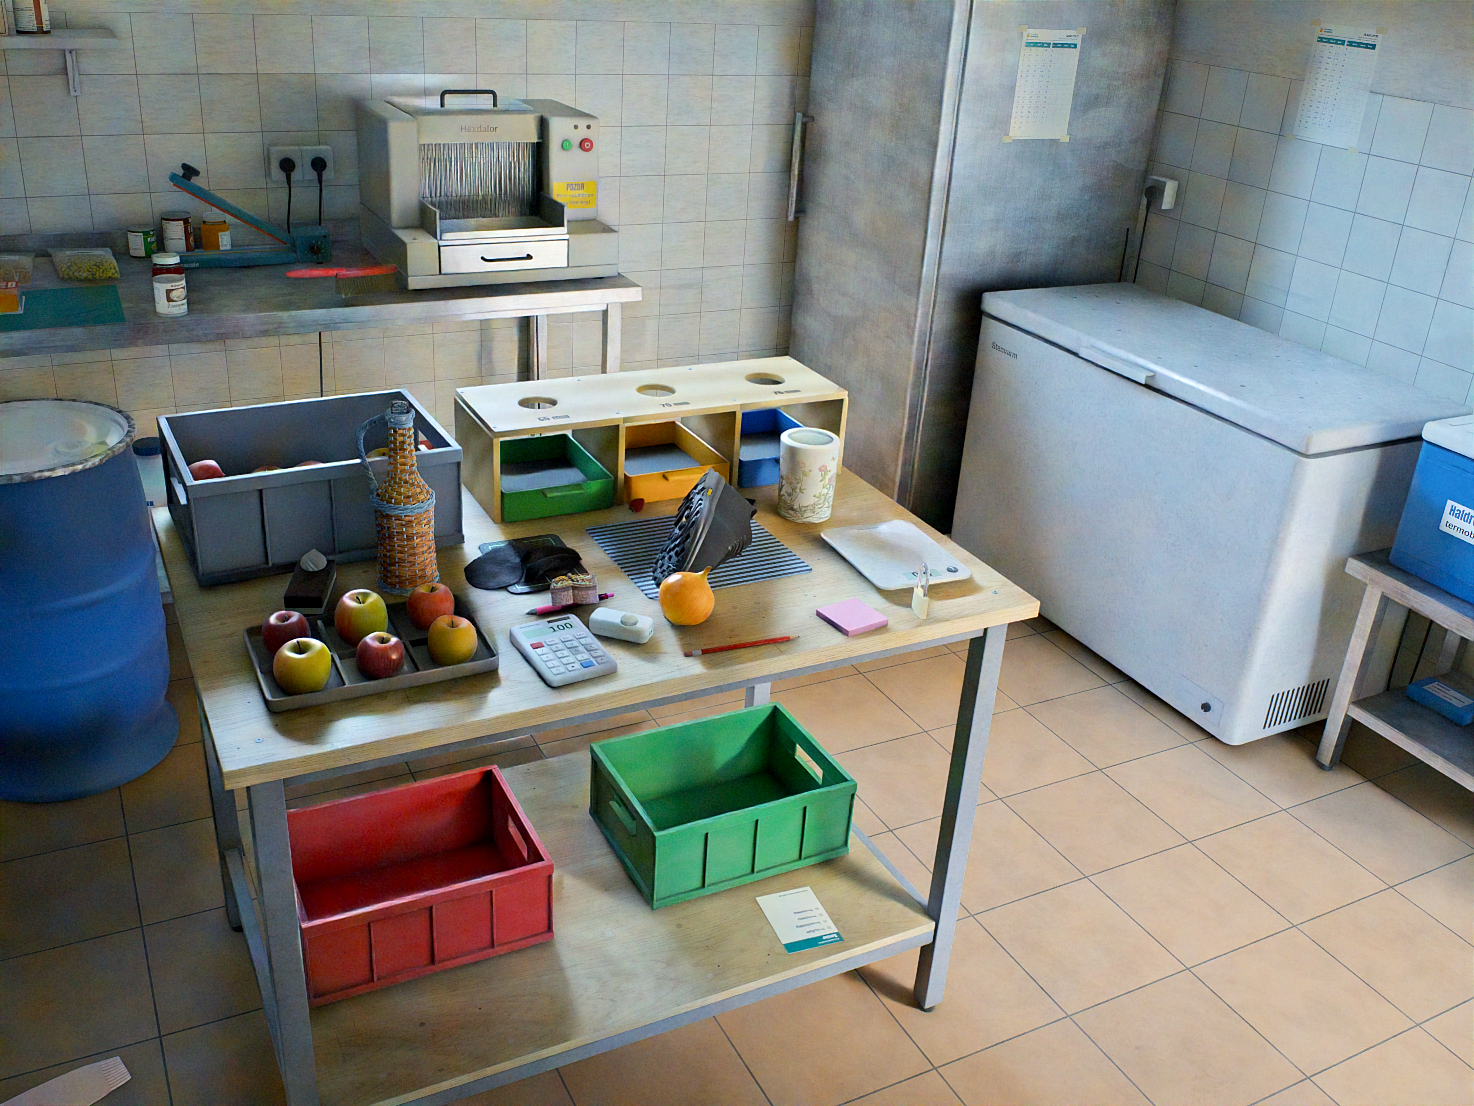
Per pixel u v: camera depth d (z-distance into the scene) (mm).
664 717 3257
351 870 2313
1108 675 3573
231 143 3516
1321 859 2892
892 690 3437
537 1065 2010
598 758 2422
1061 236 3973
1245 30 3655
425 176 3383
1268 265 3711
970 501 4001
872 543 2154
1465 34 3093
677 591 1861
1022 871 2799
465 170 3421
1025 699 3435
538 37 3772
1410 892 2804
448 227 3375
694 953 2211
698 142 4131
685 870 2293
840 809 2410
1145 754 3233
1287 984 2531
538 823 2501
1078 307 3705
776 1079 2253
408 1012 2052
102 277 3227
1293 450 2934
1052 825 2952
